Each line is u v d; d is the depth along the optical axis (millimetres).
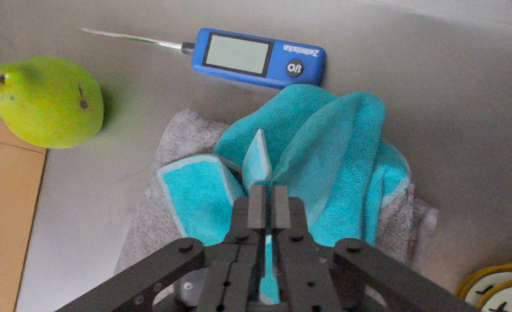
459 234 289
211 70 326
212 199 296
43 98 298
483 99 289
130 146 361
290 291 109
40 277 379
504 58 286
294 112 292
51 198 380
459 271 288
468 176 289
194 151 299
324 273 116
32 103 295
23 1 399
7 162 392
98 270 364
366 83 310
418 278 121
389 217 265
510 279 264
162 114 354
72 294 370
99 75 373
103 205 365
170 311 137
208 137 298
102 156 368
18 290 383
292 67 305
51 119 306
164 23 358
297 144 213
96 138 370
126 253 328
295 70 304
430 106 298
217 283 112
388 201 260
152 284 120
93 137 371
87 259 367
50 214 380
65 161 378
